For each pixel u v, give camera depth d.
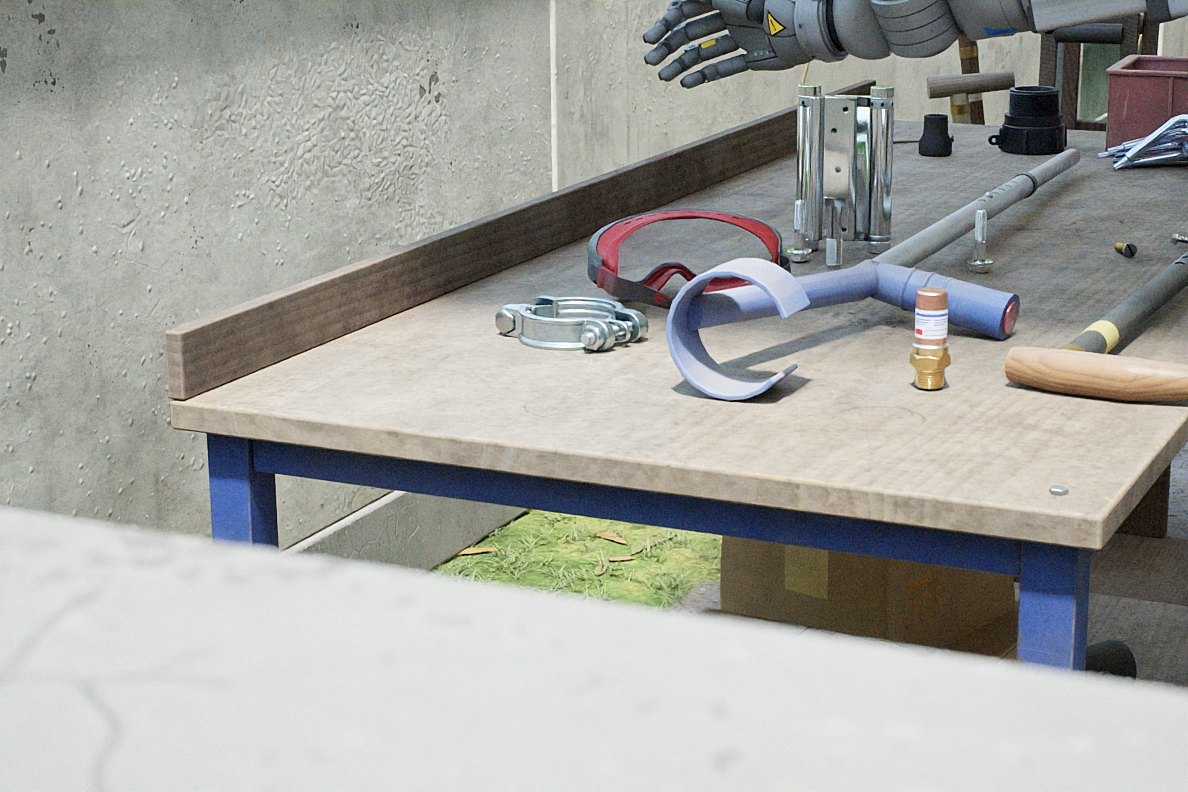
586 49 3.964
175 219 2.937
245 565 0.388
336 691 0.333
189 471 3.023
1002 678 0.335
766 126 2.556
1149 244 2.098
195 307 2.997
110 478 2.869
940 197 2.347
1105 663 2.534
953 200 2.329
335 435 1.546
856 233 2.081
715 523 1.461
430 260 1.892
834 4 1.833
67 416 2.778
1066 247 2.089
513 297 1.909
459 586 0.376
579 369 1.671
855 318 1.821
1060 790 0.298
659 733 0.317
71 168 2.736
